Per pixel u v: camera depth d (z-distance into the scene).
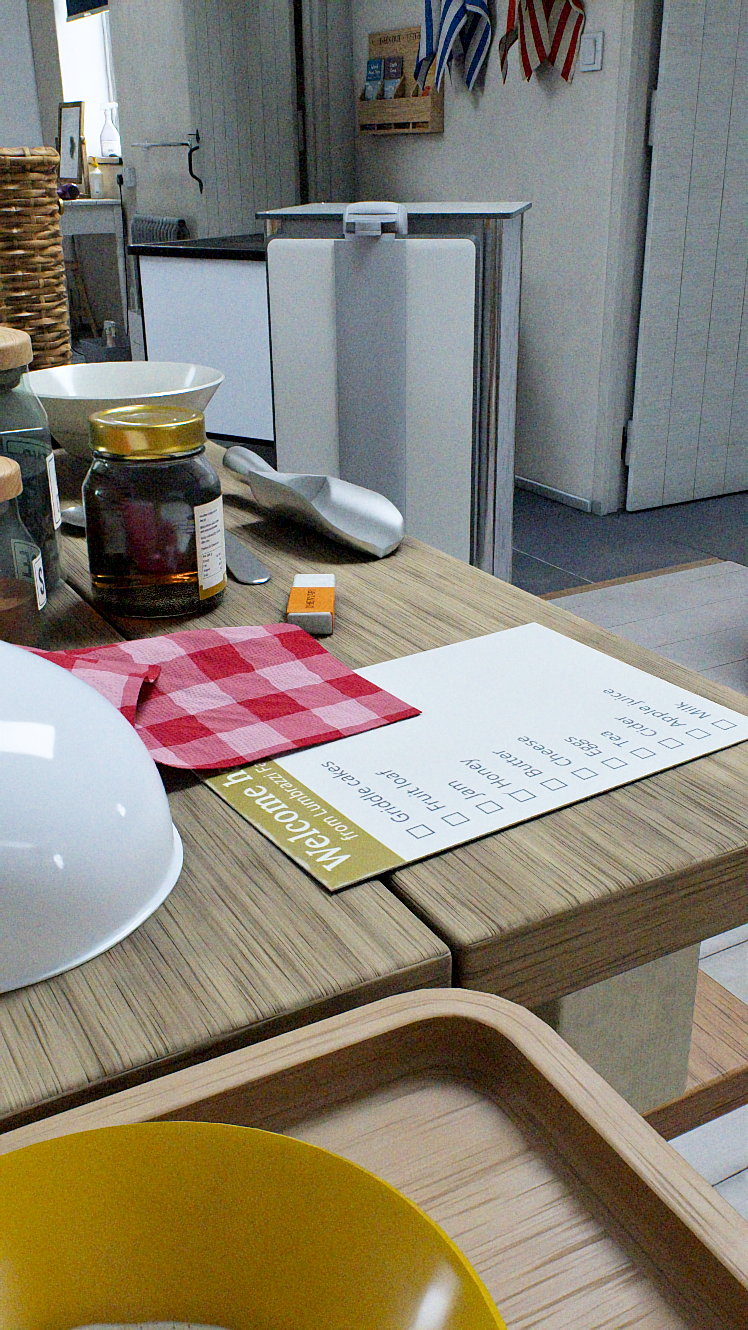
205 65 4.820
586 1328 0.253
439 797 0.445
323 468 2.115
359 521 0.763
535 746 0.483
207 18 4.720
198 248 3.116
